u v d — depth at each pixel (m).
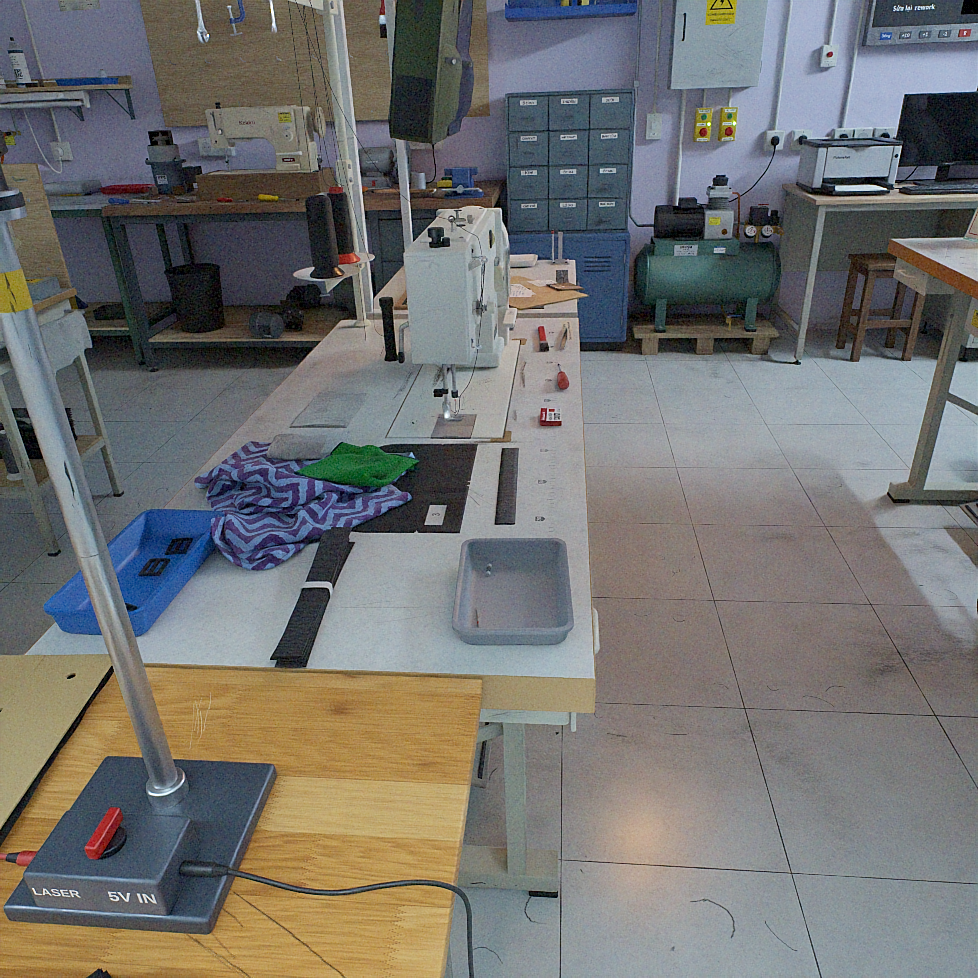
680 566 2.196
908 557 2.198
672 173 3.888
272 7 3.647
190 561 0.844
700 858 1.373
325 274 1.466
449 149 3.930
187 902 0.496
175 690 0.697
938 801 1.463
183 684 0.704
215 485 1.012
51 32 3.845
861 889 1.311
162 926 0.490
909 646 1.859
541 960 1.223
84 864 0.485
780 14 3.539
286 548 0.883
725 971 1.198
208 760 0.603
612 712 1.697
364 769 0.609
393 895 0.513
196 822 0.550
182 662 0.731
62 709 0.662
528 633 0.717
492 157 3.929
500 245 1.463
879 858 1.361
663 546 2.293
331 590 0.813
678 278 3.736
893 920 1.261
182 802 0.566
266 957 0.479
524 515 0.958
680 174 3.887
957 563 2.163
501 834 1.431
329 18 1.474
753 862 1.363
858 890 1.310
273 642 0.753
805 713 1.676
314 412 1.282
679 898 1.307
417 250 1.093
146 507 2.620
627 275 3.750
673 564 2.206
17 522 2.556
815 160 3.444
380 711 0.665
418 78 1.813
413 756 0.619
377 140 3.941
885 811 1.447
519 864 1.288
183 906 0.494
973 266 2.073
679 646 1.887
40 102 3.741
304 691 0.690
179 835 0.502
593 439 2.994
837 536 2.310
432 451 1.134
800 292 4.101
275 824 0.566
